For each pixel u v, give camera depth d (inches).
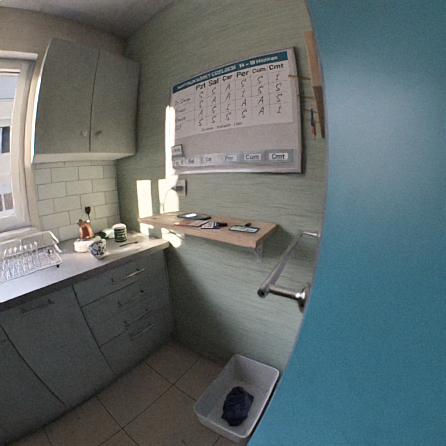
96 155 37.31
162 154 38.42
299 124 21.90
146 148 41.18
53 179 35.23
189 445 20.29
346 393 4.59
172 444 20.09
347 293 5.51
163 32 31.07
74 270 25.64
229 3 21.02
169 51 31.47
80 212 43.19
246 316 34.70
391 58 2.56
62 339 22.30
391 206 3.91
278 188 26.46
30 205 31.00
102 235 42.37
